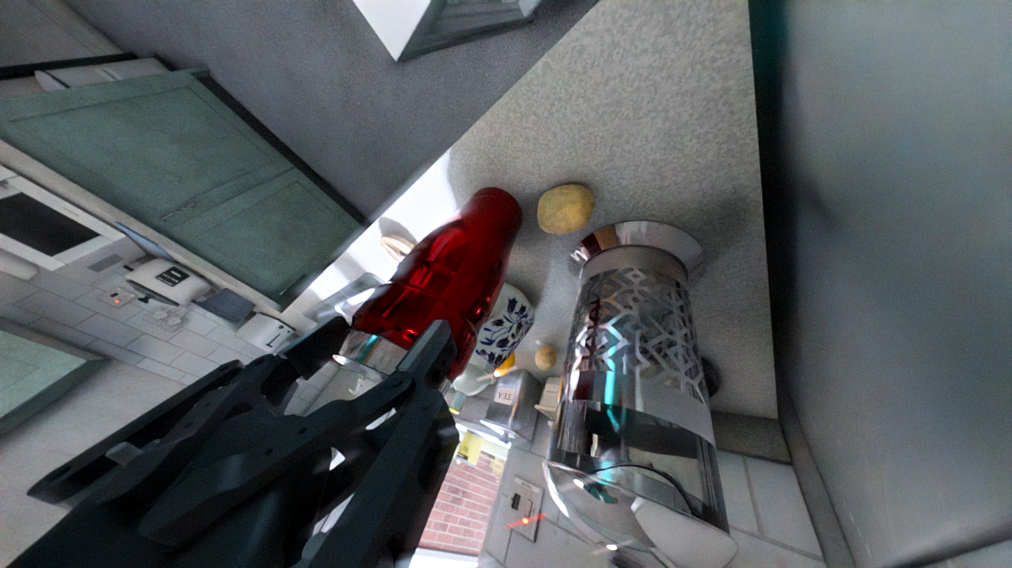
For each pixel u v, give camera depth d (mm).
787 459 346
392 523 59
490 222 202
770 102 179
